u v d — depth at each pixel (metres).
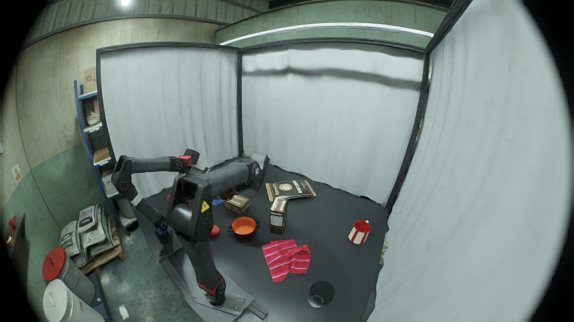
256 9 2.299
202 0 1.525
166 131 0.938
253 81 1.259
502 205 0.093
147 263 1.187
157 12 1.164
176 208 0.294
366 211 0.954
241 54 1.177
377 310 0.383
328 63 0.887
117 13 0.738
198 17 1.622
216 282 0.373
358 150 0.999
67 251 0.554
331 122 1.036
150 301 0.854
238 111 1.406
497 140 0.128
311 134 1.157
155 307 0.824
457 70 0.273
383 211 0.949
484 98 0.163
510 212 0.075
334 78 0.911
